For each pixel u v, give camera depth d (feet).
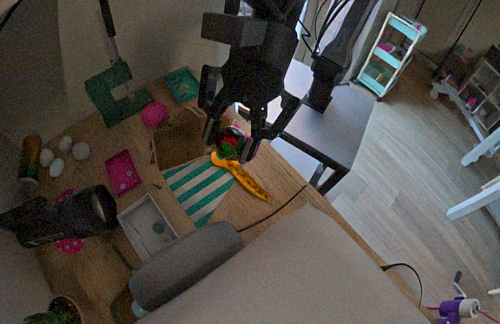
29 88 1.014
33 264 0.756
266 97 0.755
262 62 0.671
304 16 3.065
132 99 1.529
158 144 1.339
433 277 2.782
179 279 0.223
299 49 3.696
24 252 0.736
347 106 1.957
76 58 1.187
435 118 5.479
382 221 3.531
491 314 1.906
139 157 1.335
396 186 3.984
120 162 1.295
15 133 1.088
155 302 0.217
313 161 3.008
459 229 3.330
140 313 0.791
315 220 0.244
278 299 0.183
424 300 2.539
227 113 1.597
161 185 1.236
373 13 4.063
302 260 0.208
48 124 1.317
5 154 0.949
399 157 4.437
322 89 1.702
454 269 2.798
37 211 0.672
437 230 3.364
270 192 1.259
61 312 0.547
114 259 0.951
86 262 0.908
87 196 0.864
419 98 5.986
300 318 0.171
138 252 0.961
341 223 1.161
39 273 0.760
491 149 4.094
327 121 1.817
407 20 4.268
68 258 0.895
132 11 1.253
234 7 0.481
